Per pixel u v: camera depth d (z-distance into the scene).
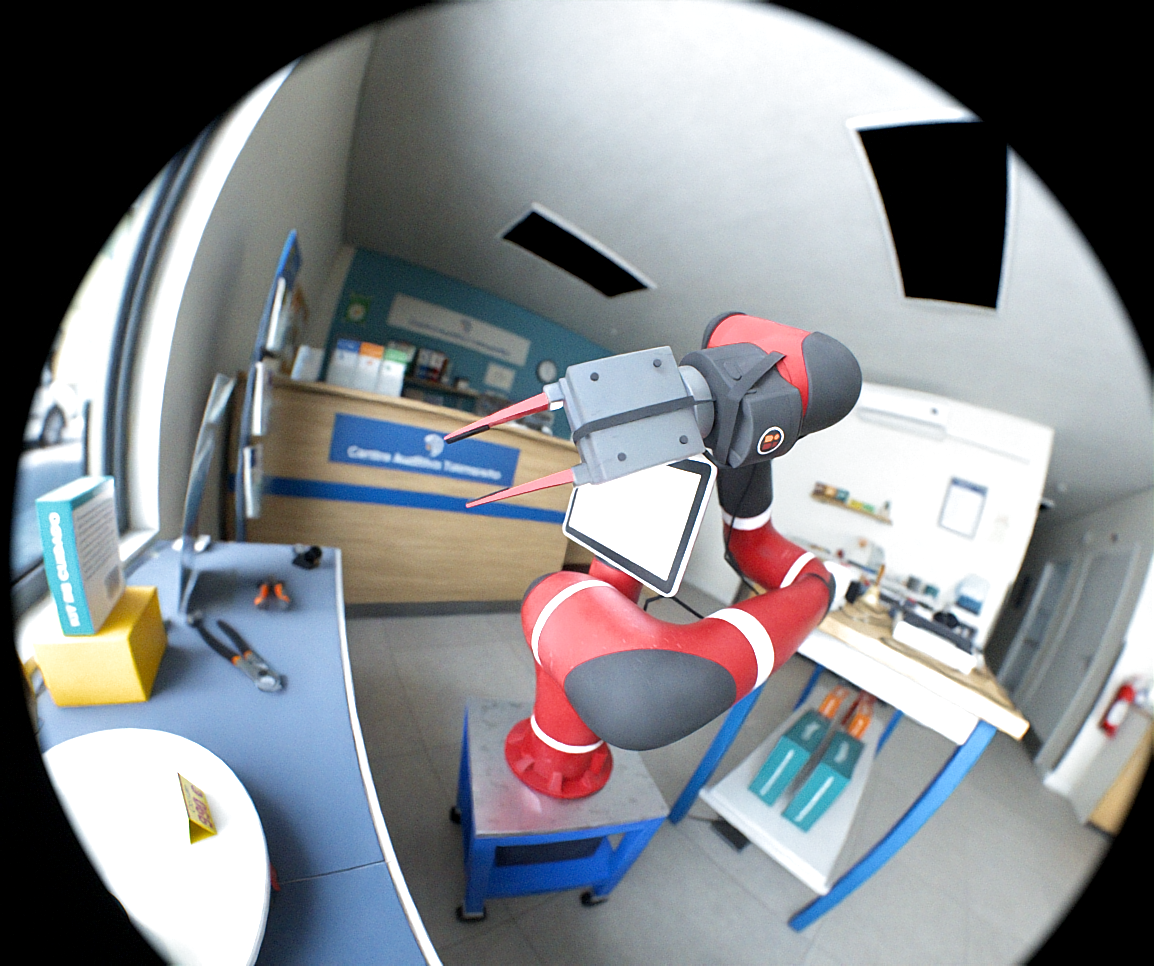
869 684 0.628
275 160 0.422
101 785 0.097
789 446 0.233
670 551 0.406
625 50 0.485
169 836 0.115
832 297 1.670
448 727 1.133
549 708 0.527
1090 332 0.534
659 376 0.225
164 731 0.214
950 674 0.507
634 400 0.224
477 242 2.125
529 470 1.839
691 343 3.343
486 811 0.453
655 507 0.428
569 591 0.404
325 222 1.282
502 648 1.745
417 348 2.973
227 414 0.903
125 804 0.104
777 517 3.327
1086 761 0.964
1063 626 1.842
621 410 0.223
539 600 0.417
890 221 0.854
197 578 0.479
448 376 3.076
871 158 0.604
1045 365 0.952
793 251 1.418
